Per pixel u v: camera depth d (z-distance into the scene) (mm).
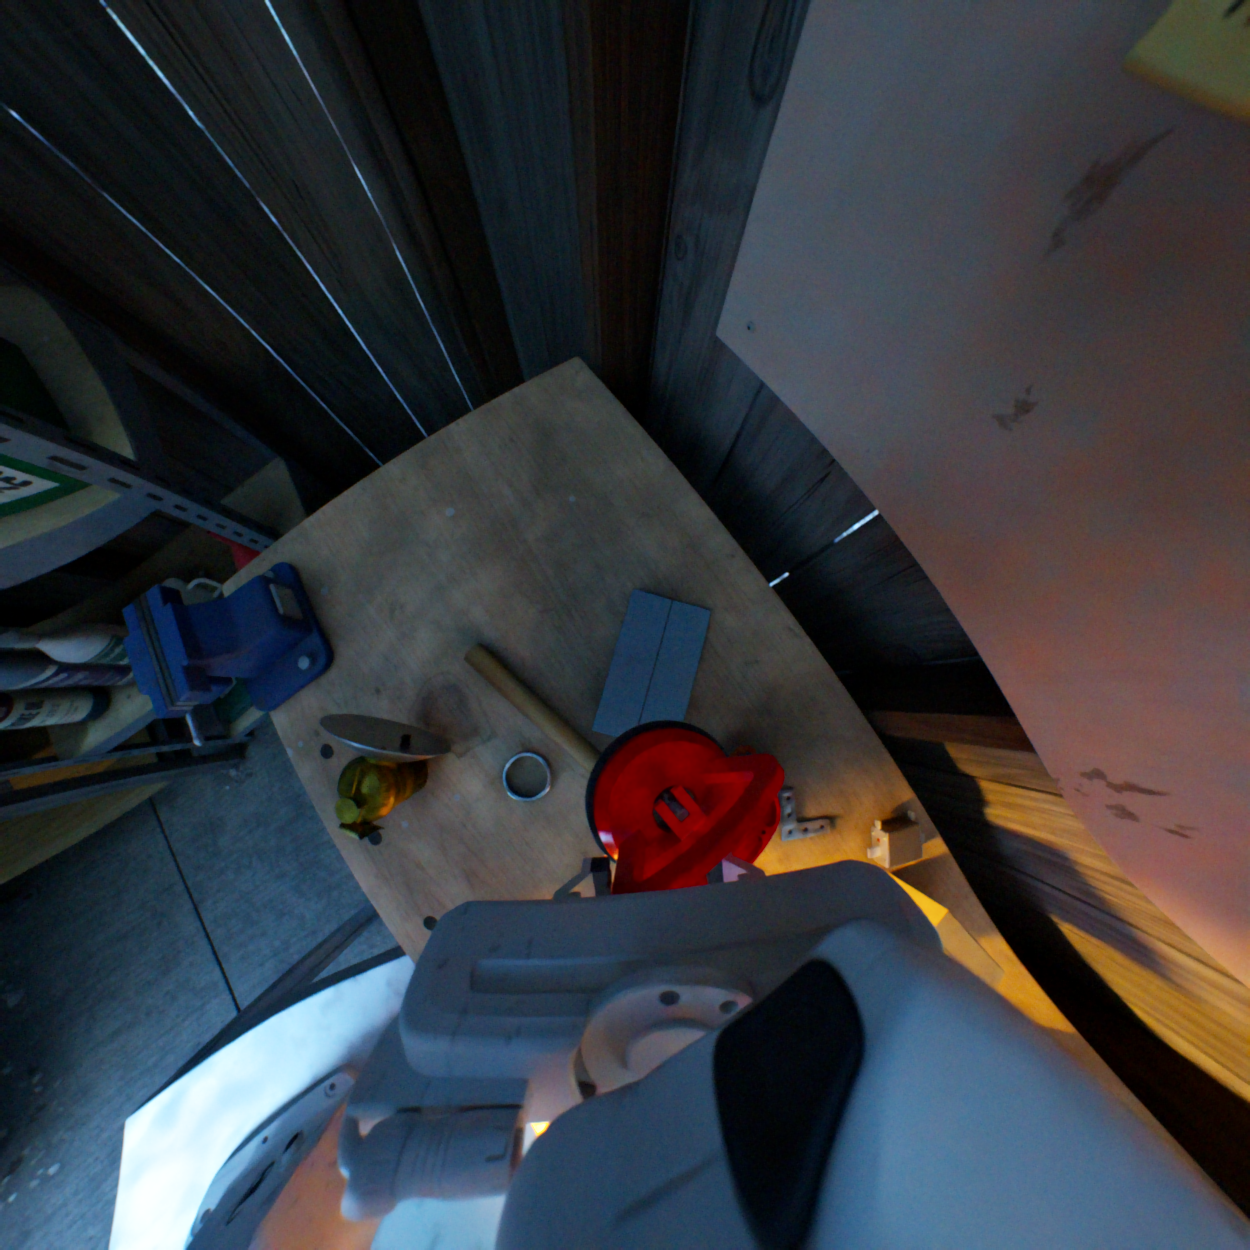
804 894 141
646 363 543
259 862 1155
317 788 409
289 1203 317
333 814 404
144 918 1103
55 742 731
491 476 484
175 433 718
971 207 110
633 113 233
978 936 385
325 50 479
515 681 413
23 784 887
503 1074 90
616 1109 58
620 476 487
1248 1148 356
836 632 557
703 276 353
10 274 442
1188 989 326
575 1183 51
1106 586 138
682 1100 53
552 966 124
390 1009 409
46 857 927
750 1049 54
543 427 498
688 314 412
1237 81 66
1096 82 91
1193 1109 370
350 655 439
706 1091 52
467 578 459
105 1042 1044
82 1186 996
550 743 426
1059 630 167
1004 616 197
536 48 317
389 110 488
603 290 383
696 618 419
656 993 97
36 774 892
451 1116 82
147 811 1170
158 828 1160
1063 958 441
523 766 421
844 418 224
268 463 956
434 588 456
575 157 261
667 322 452
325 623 445
